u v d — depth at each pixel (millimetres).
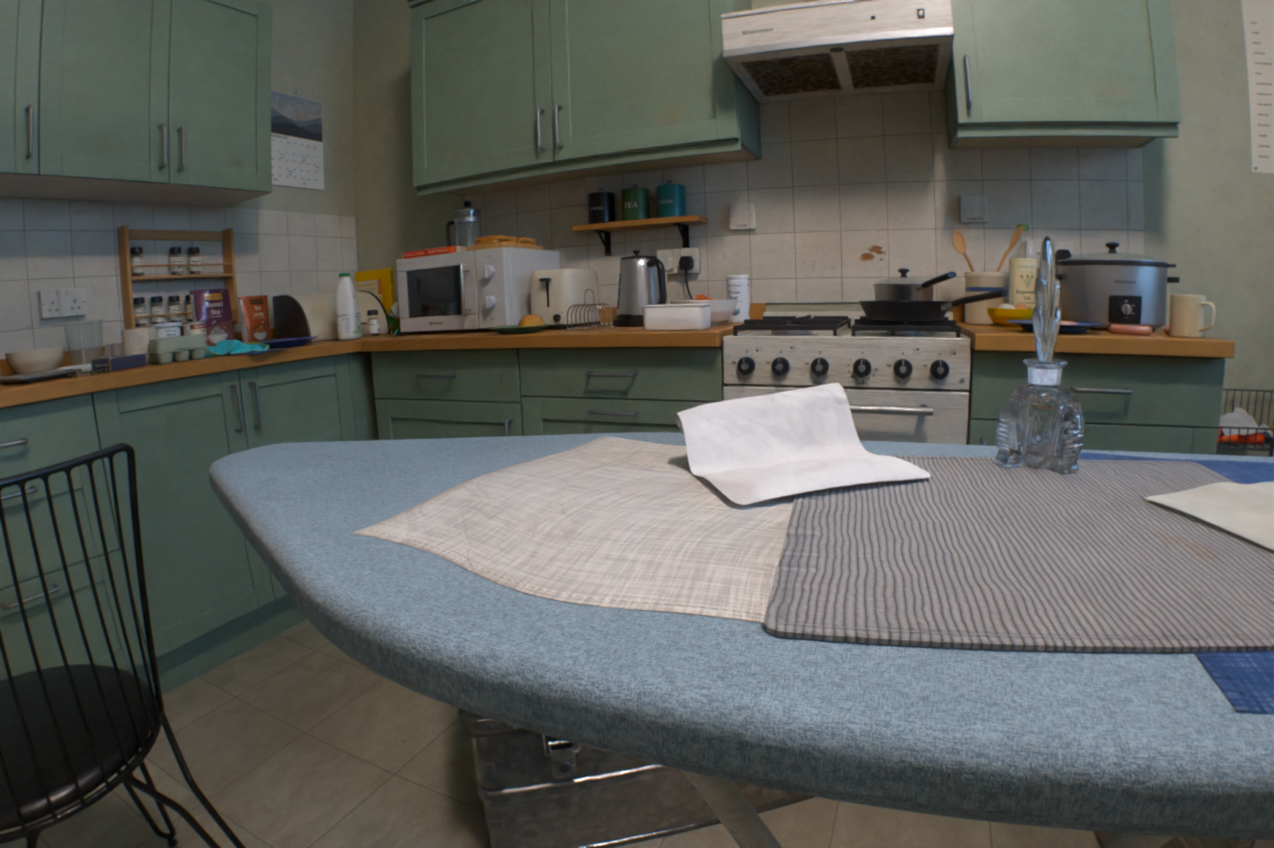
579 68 1887
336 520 351
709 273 2153
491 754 986
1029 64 1379
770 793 1139
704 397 1635
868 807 1117
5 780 563
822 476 361
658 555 291
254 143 1923
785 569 262
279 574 307
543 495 390
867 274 1941
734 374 1584
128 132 1513
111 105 1452
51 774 592
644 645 213
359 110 2666
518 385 1858
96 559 1293
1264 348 1459
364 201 2733
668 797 1083
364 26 2583
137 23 1473
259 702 1506
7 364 1464
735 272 2115
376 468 469
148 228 1867
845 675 186
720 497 372
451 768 1300
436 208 2574
